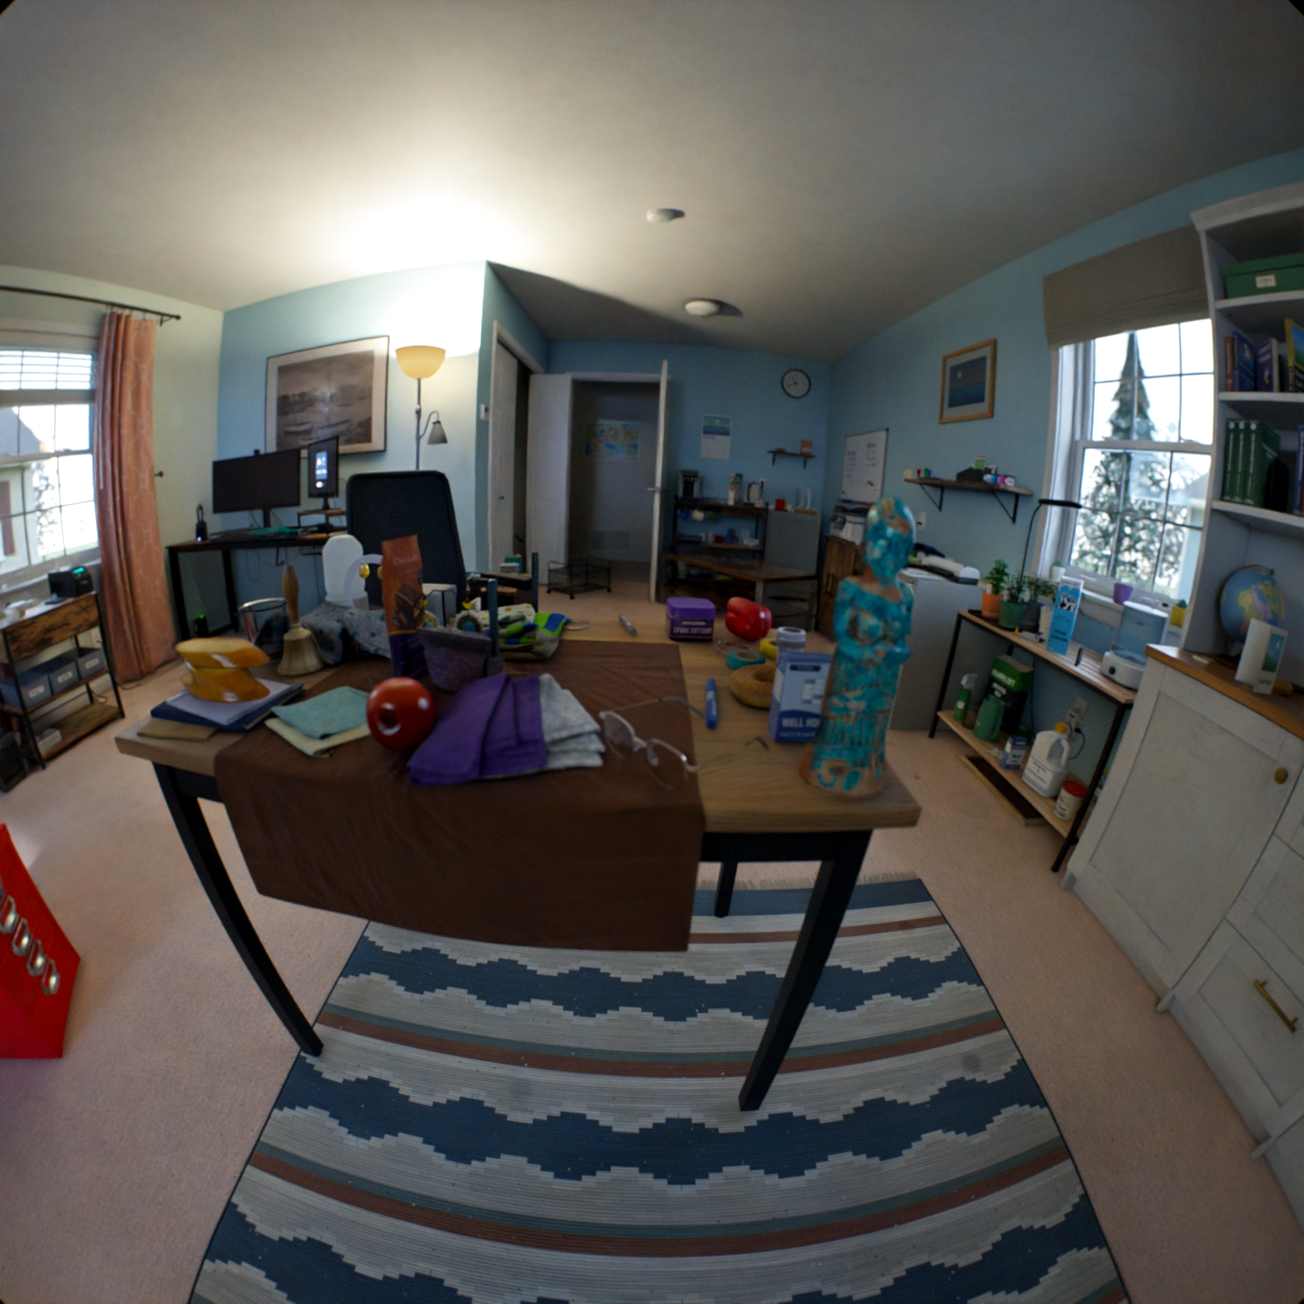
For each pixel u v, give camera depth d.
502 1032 0.862
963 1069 0.744
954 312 2.390
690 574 4.932
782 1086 0.771
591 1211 0.530
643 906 0.474
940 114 0.932
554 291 3.161
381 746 0.505
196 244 1.479
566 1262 0.436
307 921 1.042
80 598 1.478
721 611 4.310
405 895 0.472
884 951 1.089
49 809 1.067
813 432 4.806
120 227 1.013
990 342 2.081
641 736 0.570
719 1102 0.744
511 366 3.569
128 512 1.986
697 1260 0.449
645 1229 0.503
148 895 0.940
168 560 2.511
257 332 2.560
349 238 1.954
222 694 0.510
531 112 1.177
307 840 0.457
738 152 1.426
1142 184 0.786
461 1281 0.373
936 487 2.843
